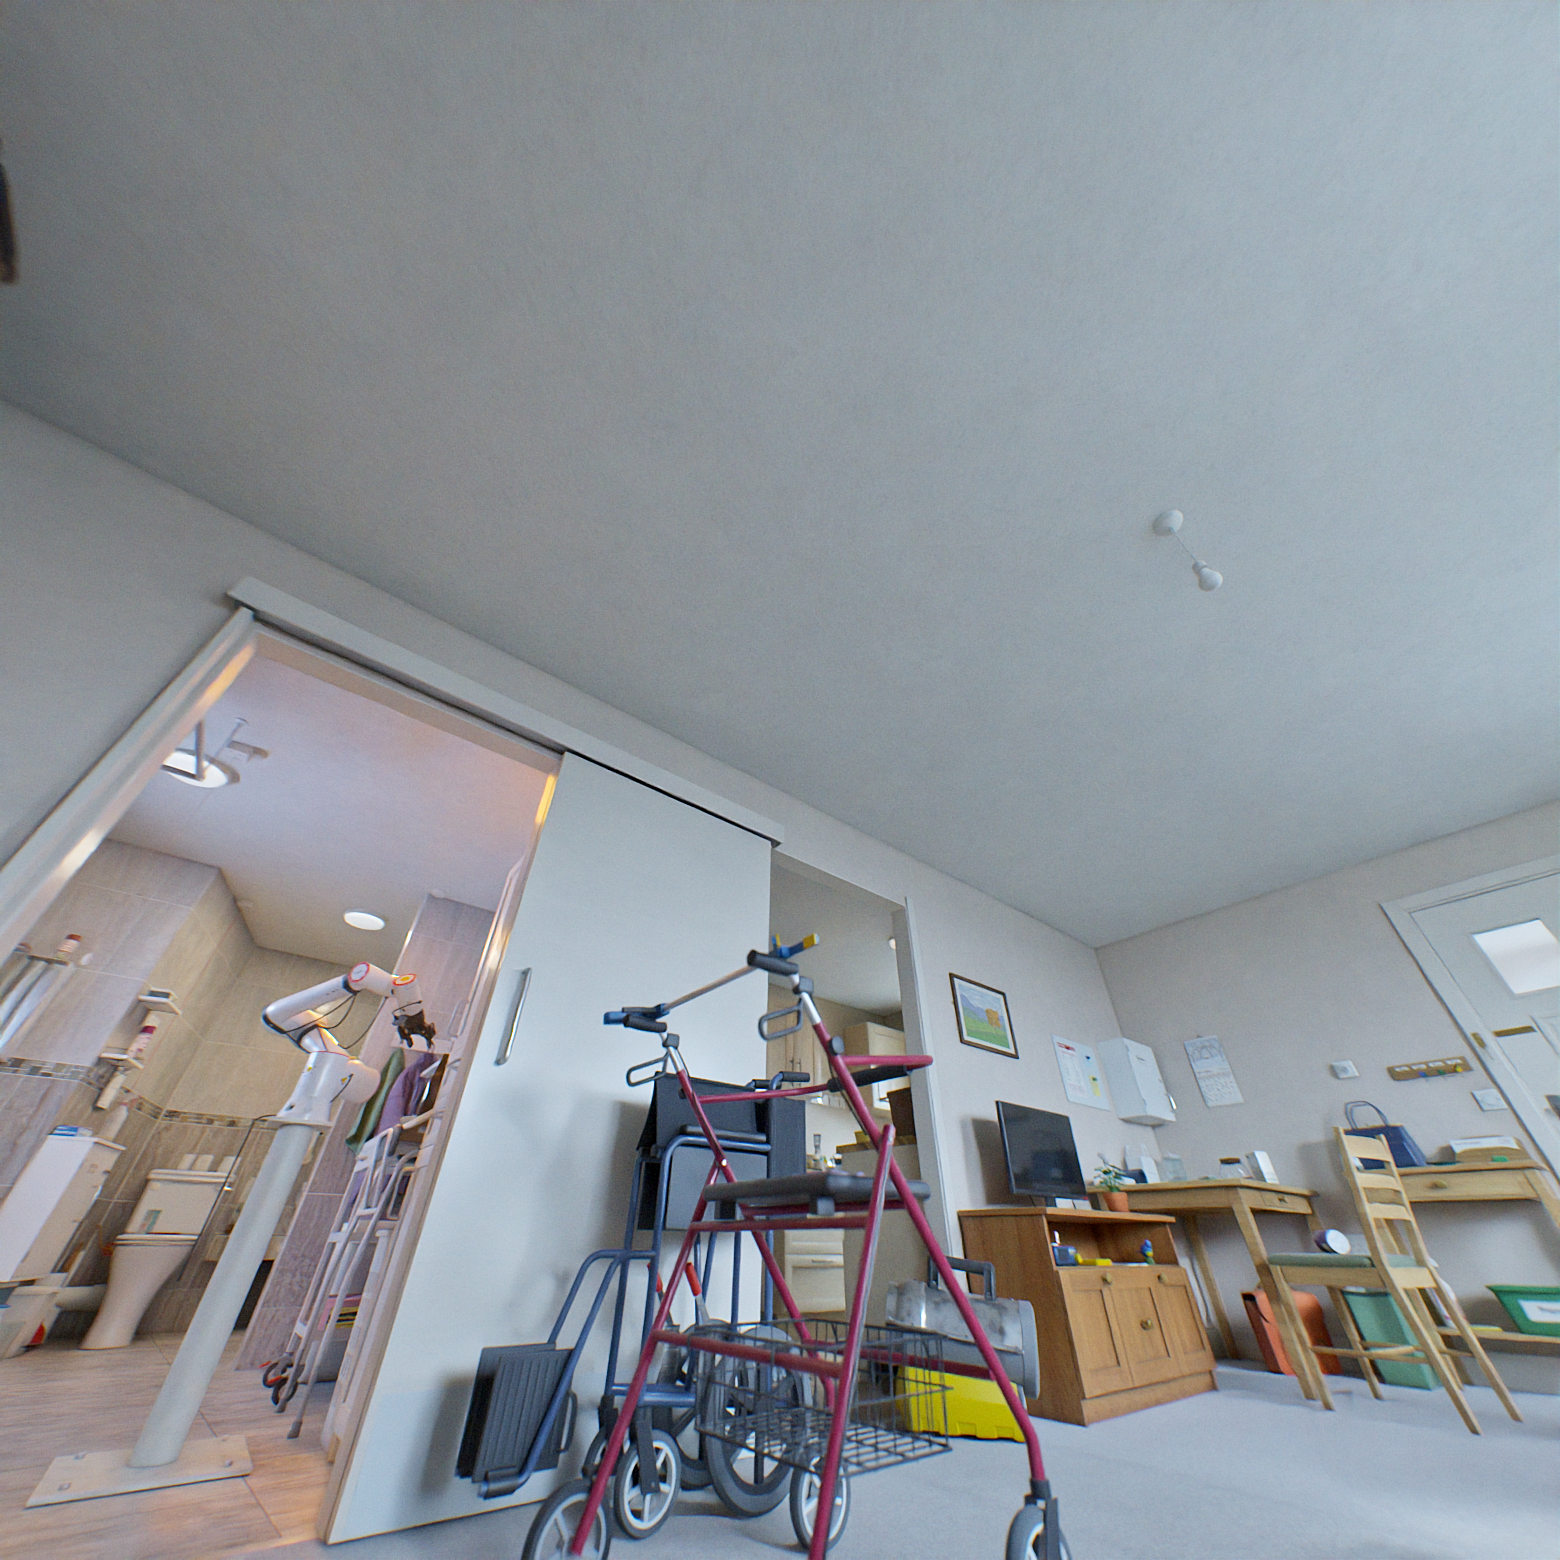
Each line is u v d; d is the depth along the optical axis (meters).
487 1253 1.473
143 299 1.529
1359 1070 3.342
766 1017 1.027
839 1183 1.025
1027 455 1.810
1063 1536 0.917
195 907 3.703
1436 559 2.069
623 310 1.538
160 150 1.319
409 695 2.079
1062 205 1.376
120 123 1.288
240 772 3.069
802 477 1.868
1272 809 3.246
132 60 1.219
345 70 1.227
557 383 1.670
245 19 1.177
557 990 1.879
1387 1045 3.294
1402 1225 3.014
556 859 2.087
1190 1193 2.877
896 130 1.286
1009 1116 2.749
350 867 3.838
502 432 1.772
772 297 1.514
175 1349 3.176
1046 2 1.152
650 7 1.161
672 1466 1.261
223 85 1.244
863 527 1.996
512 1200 1.555
